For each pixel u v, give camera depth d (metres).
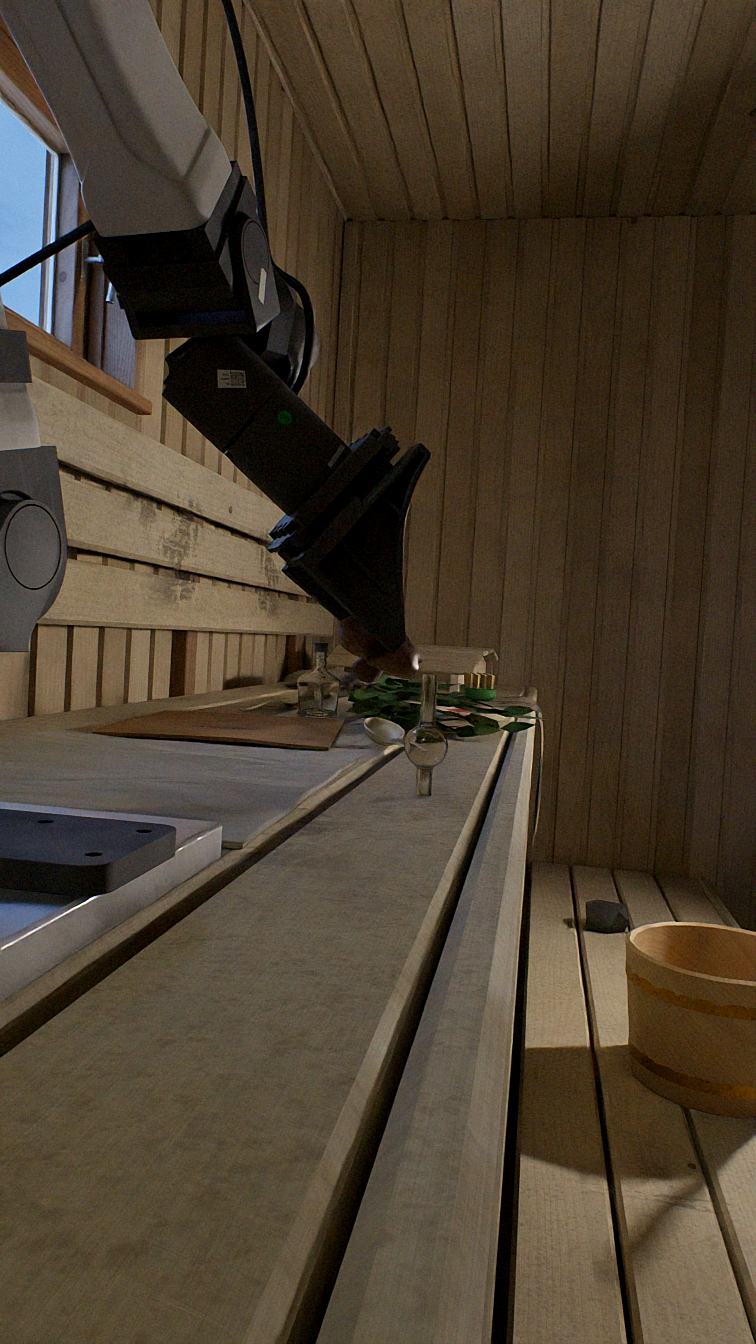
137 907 0.338
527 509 2.424
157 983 0.279
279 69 1.844
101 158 0.447
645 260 2.362
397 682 1.110
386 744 0.915
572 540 2.414
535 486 2.420
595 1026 1.394
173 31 1.366
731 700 2.357
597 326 2.385
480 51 1.739
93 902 0.303
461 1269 0.164
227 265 0.490
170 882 0.368
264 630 1.845
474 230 2.431
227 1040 0.243
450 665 1.992
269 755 0.760
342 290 2.492
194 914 0.348
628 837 2.400
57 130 1.210
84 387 1.175
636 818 2.396
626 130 1.989
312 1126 0.203
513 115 1.943
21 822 0.355
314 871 0.421
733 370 2.332
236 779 0.629
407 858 0.456
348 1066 0.232
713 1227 0.916
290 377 0.596
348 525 0.540
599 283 2.382
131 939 0.330
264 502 1.793
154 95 0.436
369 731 0.915
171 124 0.448
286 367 0.589
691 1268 0.853
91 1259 0.157
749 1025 1.118
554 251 2.405
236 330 0.521
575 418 2.406
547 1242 0.878
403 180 2.262
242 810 0.534
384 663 0.579
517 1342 0.750
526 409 2.419
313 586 0.616
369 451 0.553
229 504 1.598
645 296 2.364
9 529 0.338
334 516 0.552
